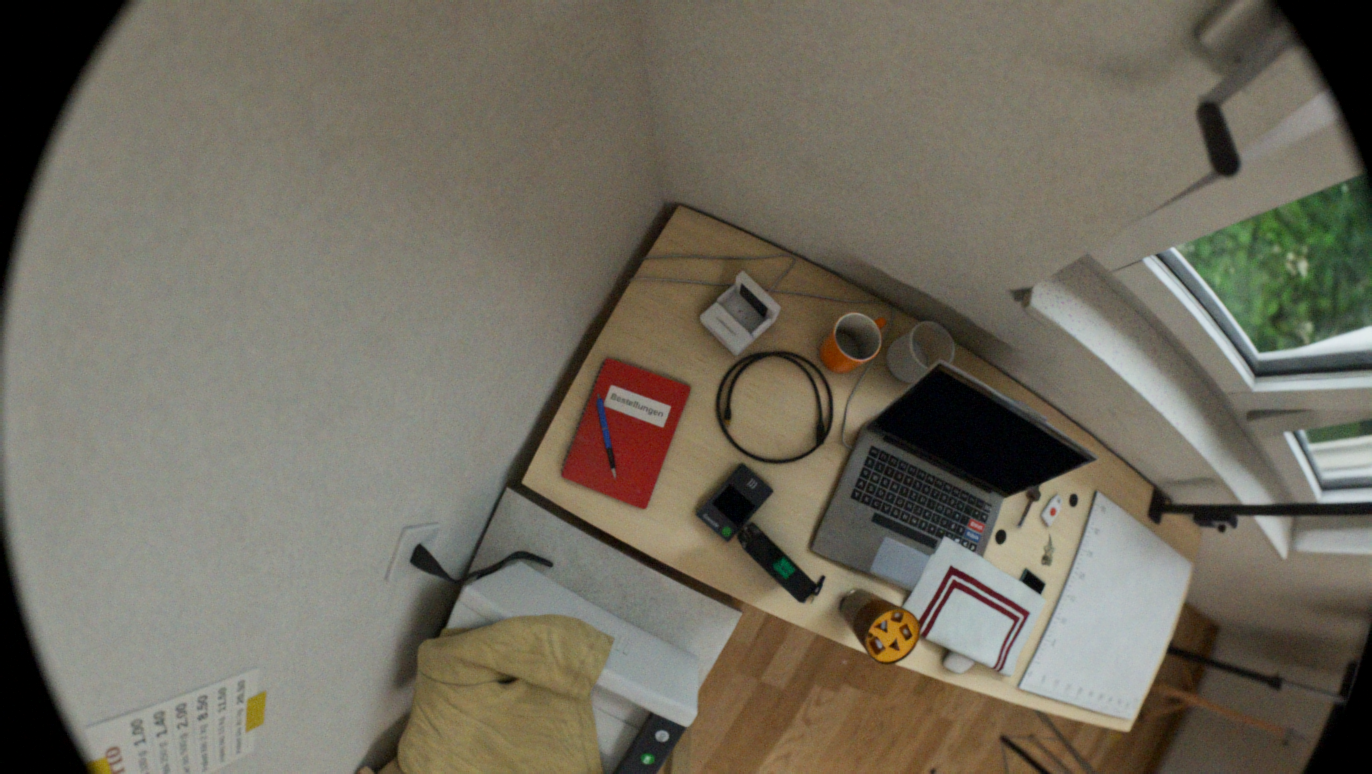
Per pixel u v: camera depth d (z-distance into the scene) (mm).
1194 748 926
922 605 644
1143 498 675
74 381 69
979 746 1256
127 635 105
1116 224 314
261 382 210
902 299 717
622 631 621
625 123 507
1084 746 1218
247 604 233
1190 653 710
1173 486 636
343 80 162
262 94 119
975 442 581
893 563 655
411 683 623
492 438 611
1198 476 540
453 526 598
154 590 134
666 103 523
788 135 491
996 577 661
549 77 331
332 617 363
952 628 631
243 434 205
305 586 310
